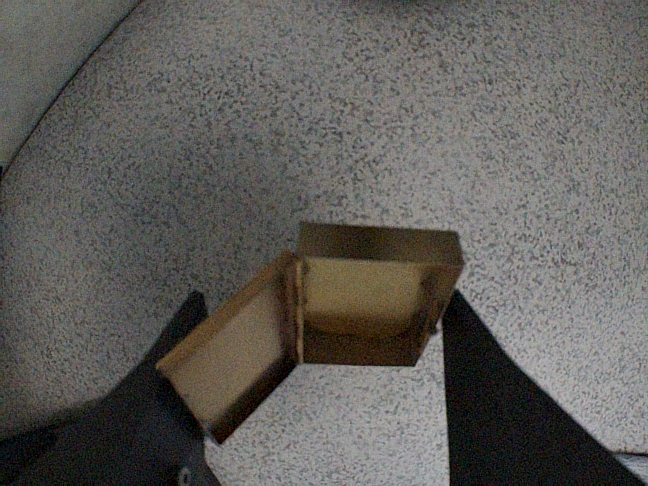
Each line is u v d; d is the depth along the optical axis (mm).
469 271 171
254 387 111
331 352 124
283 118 169
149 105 171
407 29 163
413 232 91
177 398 82
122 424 63
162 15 167
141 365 77
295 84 168
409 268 103
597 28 157
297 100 168
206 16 166
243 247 175
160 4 166
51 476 51
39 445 171
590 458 52
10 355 187
